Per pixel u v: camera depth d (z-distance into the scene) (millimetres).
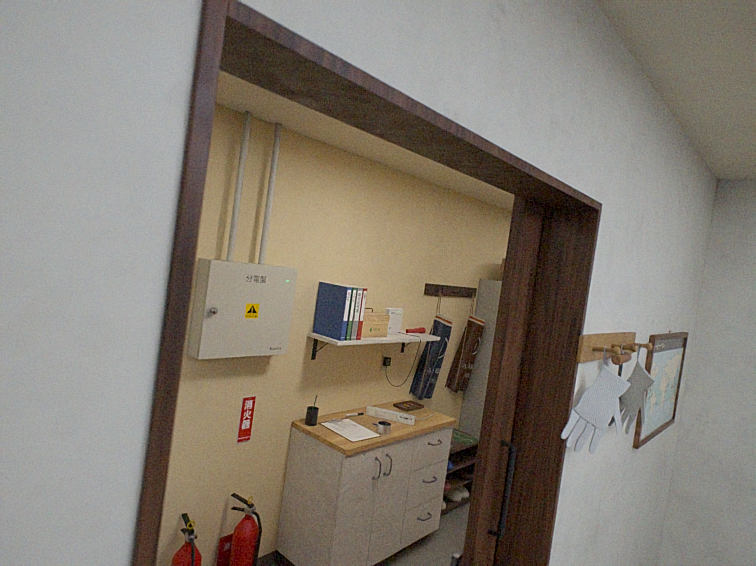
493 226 4243
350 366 3119
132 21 390
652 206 1587
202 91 431
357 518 2650
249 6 454
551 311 1267
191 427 2349
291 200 2621
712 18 1058
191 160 431
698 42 1161
